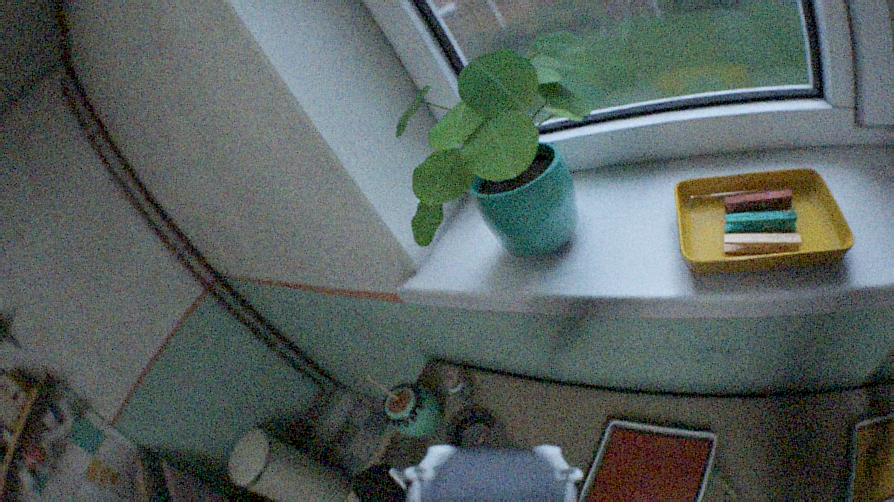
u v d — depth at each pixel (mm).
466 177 236
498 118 213
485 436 455
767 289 168
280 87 295
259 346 1434
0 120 414
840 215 129
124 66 427
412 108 269
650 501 255
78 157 790
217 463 1159
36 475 344
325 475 1272
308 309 847
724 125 263
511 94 214
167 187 810
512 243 318
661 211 288
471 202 495
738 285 188
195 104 395
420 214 296
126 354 938
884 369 108
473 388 535
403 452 496
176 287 1154
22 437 402
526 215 287
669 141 317
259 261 768
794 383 224
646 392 388
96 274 869
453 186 237
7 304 494
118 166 946
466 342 518
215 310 1286
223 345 1297
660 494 254
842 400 158
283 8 283
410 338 623
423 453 478
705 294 204
